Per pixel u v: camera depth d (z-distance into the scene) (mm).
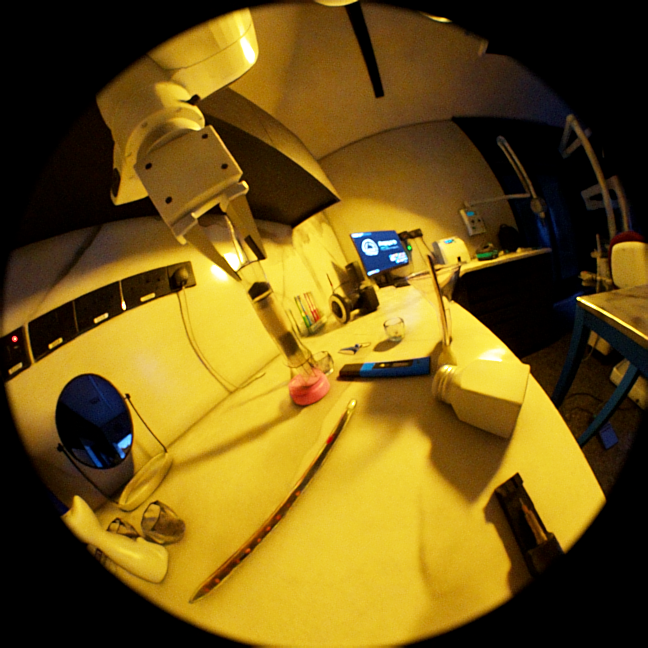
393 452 101
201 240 87
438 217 995
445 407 116
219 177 63
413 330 318
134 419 100
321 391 230
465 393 81
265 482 98
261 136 159
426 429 106
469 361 149
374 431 135
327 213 1433
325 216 1444
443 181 772
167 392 205
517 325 596
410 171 873
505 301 621
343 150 985
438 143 515
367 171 1049
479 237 856
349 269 635
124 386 106
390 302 657
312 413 203
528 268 408
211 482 88
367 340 379
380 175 1025
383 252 1152
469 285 752
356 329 496
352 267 613
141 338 173
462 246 838
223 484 89
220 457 136
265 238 620
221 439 179
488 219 707
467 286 765
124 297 130
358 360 304
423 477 63
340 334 514
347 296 619
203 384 299
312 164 459
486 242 801
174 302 268
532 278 406
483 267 638
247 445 161
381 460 98
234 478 101
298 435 166
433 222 1043
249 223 111
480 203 676
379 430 134
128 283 138
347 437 141
